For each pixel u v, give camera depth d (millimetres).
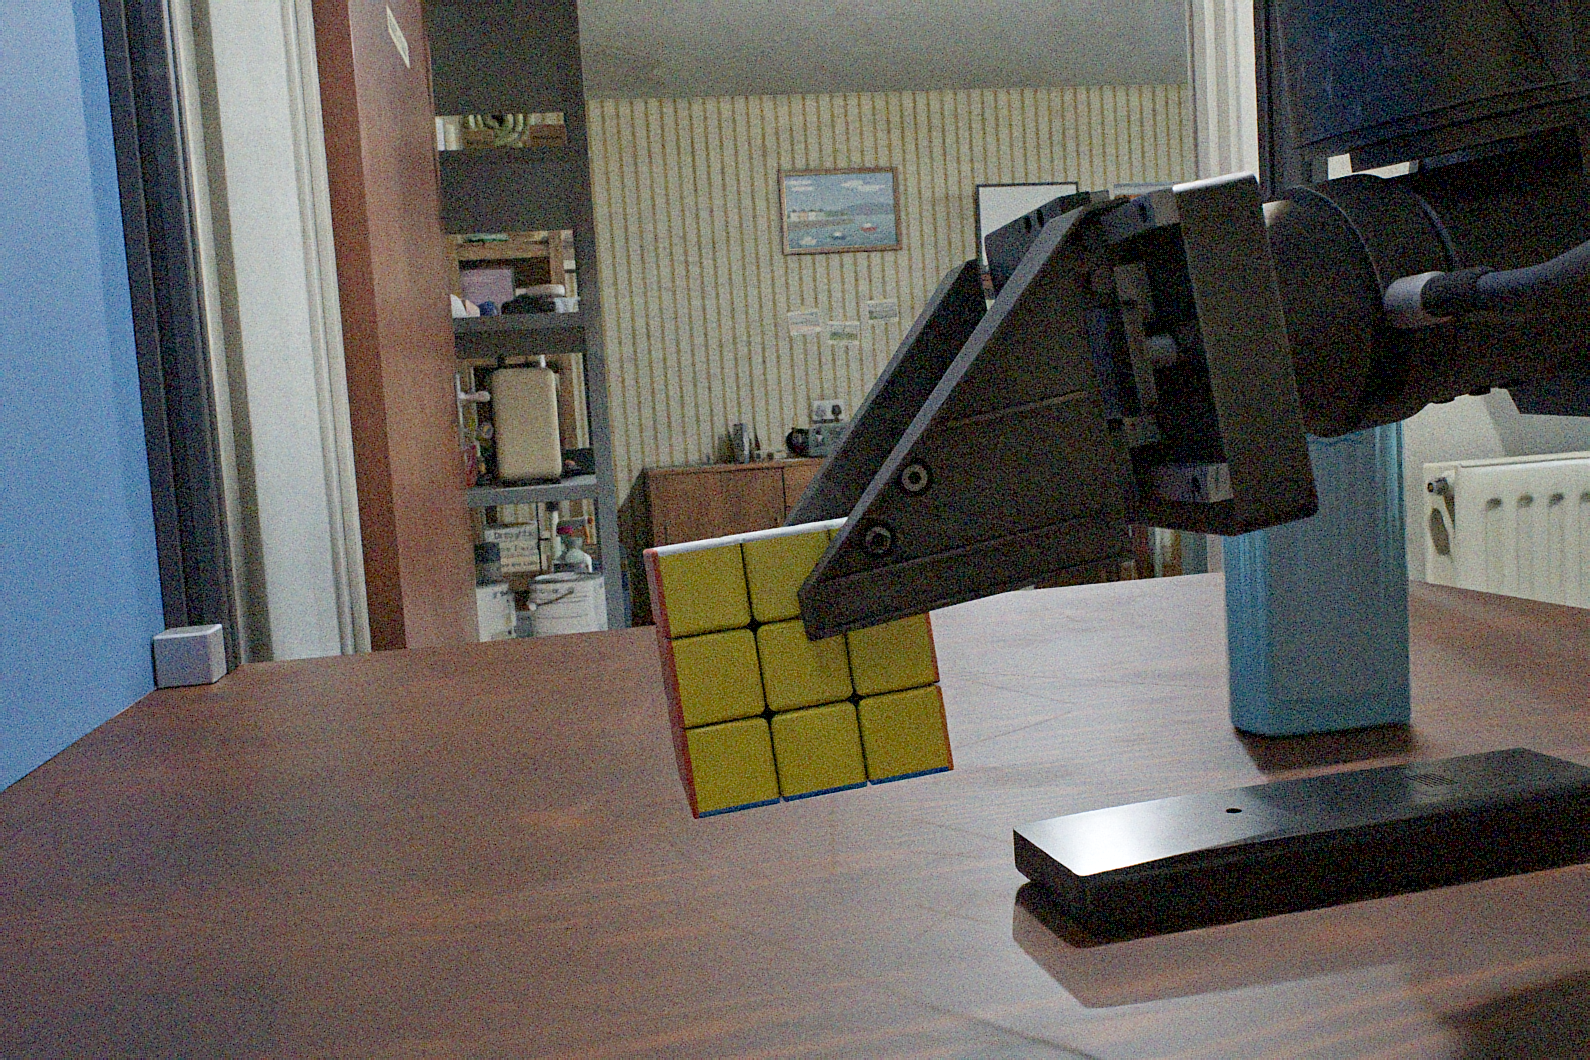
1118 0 4932
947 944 382
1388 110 299
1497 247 299
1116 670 749
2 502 664
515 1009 358
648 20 4798
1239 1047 312
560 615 2707
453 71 2992
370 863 491
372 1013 361
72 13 836
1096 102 6265
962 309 337
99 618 794
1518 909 381
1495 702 620
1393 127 301
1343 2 301
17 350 700
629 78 5575
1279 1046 311
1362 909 388
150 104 904
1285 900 393
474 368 4884
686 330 6030
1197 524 286
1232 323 266
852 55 5445
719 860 469
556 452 2708
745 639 274
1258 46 1089
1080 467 281
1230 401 266
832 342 6140
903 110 6120
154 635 902
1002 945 379
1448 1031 313
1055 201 282
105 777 653
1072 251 278
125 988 390
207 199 1367
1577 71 300
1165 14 5155
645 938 402
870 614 275
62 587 737
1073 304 279
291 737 716
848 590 274
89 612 778
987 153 6197
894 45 5338
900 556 275
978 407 276
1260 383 267
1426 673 690
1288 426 269
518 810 548
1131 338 271
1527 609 855
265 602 1412
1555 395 335
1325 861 396
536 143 2628
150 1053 346
